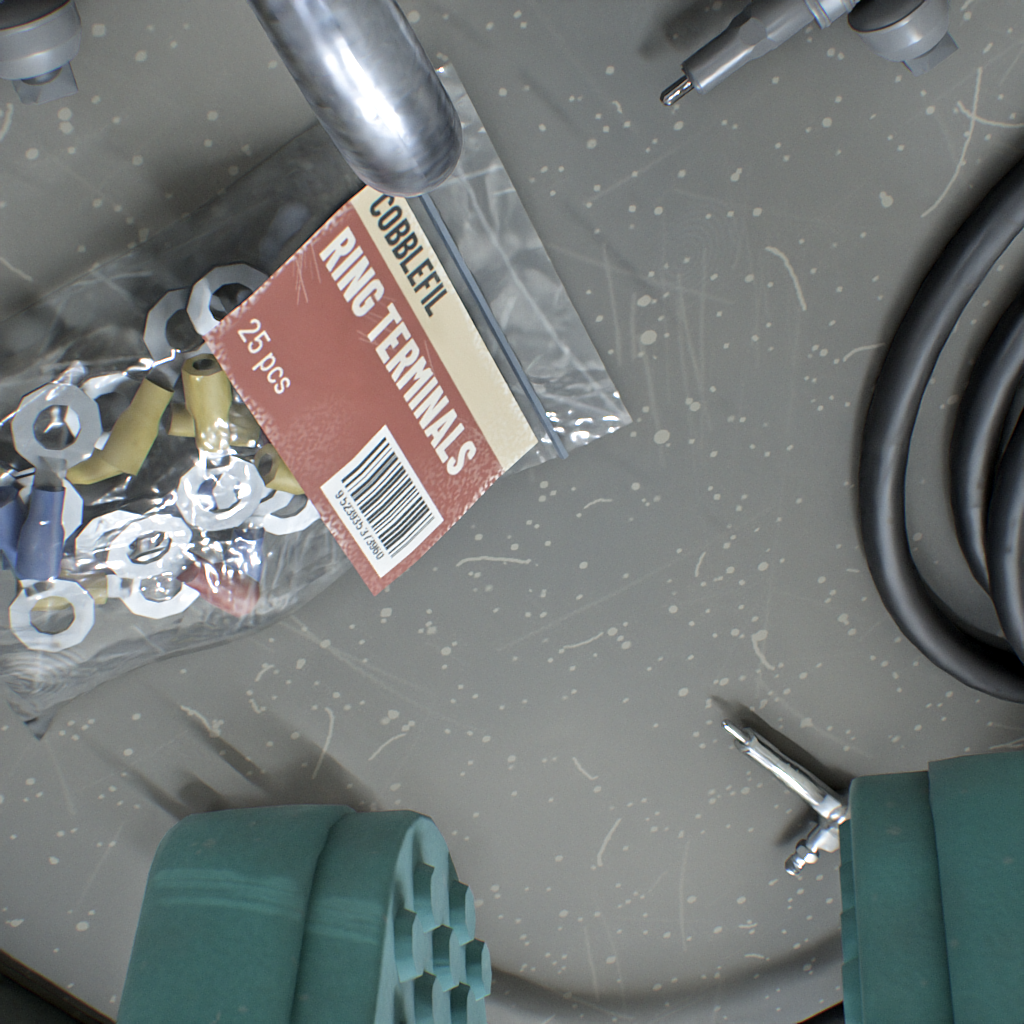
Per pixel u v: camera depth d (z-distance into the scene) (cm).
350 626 33.9
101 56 27.5
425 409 30.6
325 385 29.2
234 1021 8.6
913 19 29.1
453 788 36.5
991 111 31.9
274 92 28.5
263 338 28.3
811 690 37.7
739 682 37.1
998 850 8.6
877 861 8.7
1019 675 38.1
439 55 28.9
